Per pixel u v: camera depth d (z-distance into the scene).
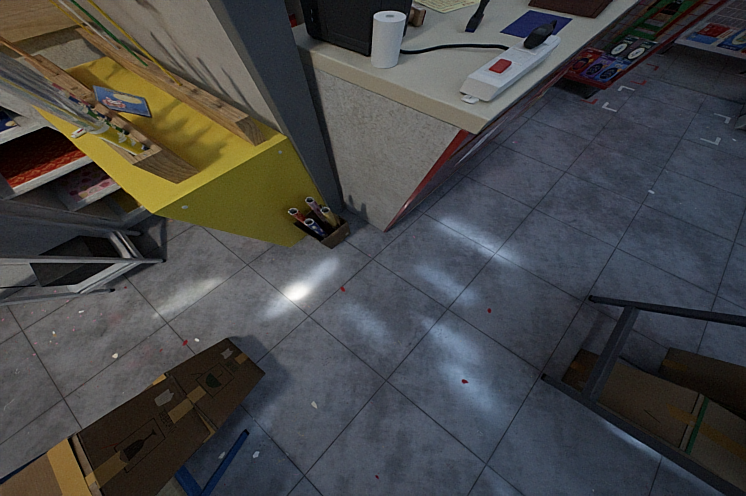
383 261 1.056
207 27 0.266
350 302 0.969
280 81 0.319
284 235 0.893
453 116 0.264
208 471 0.723
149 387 0.602
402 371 0.849
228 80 0.376
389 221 0.880
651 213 1.173
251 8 0.229
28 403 0.809
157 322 0.936
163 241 1.112
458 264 1.048
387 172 0.504
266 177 0.500
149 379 0.842
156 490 0.411
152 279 1.022
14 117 0.650
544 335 0.905
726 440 0.531
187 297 0.983
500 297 0.976
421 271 1.033
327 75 0.337
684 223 1.144
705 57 1.898
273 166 0.486
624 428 0.576
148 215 1.172
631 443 0.750
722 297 0.971
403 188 0.528
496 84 0.228
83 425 0.780
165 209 0.373
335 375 0.844
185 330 0.921
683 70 1.806
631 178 1.284
